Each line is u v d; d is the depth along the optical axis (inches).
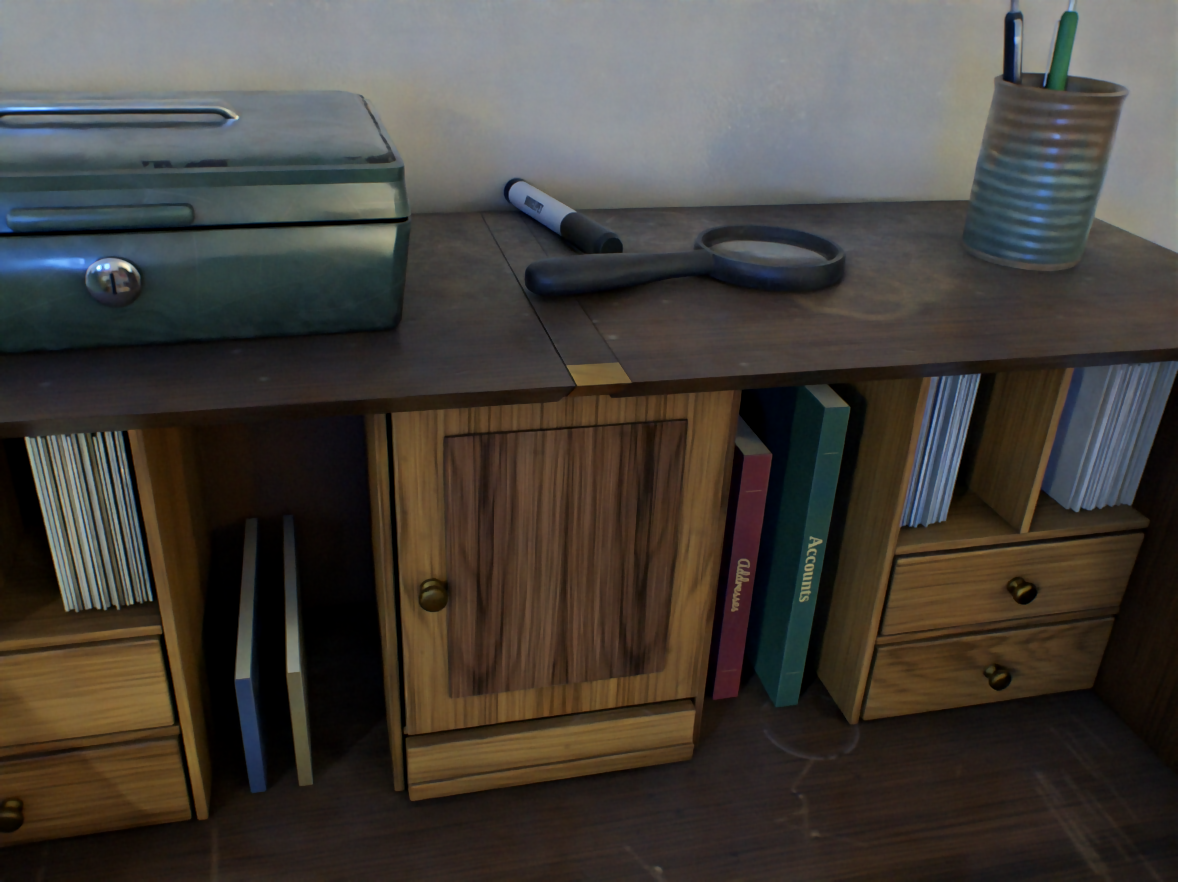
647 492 21.75
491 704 23.55
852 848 23.70
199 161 17.15
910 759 26.22
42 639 20.60
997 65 28.90
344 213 17.91
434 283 21.81
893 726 27.25
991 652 27.10
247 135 18.49
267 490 28.55
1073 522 26.08
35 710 21.22
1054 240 23.90
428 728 23.45
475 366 18.18
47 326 17.62
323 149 17.83
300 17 24.30
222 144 17.81
